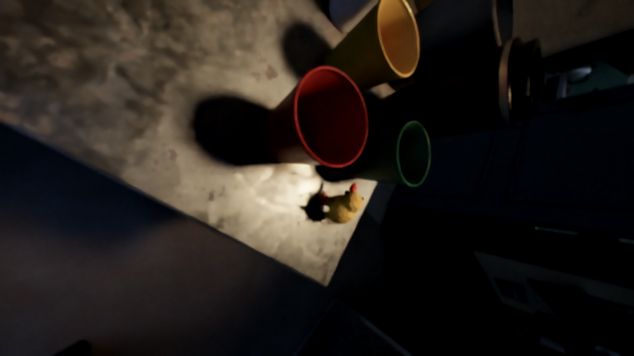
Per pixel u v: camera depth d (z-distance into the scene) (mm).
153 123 158
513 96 184
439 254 1513
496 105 192
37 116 124
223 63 186
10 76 117
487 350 3421
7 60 117
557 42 333
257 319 1035
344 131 189
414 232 1414
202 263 868
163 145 162
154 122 158
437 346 2512
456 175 1431
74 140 133
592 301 1073
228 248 930
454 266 1571
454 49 253
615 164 932
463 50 249
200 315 874
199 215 180
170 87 163
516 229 1049
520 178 1152
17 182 572
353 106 173
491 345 3362
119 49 144
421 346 2232
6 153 558
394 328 1863
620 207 832
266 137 187
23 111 121
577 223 887
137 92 151
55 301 625
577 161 1032
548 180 1059
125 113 148
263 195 216
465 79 205
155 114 158
